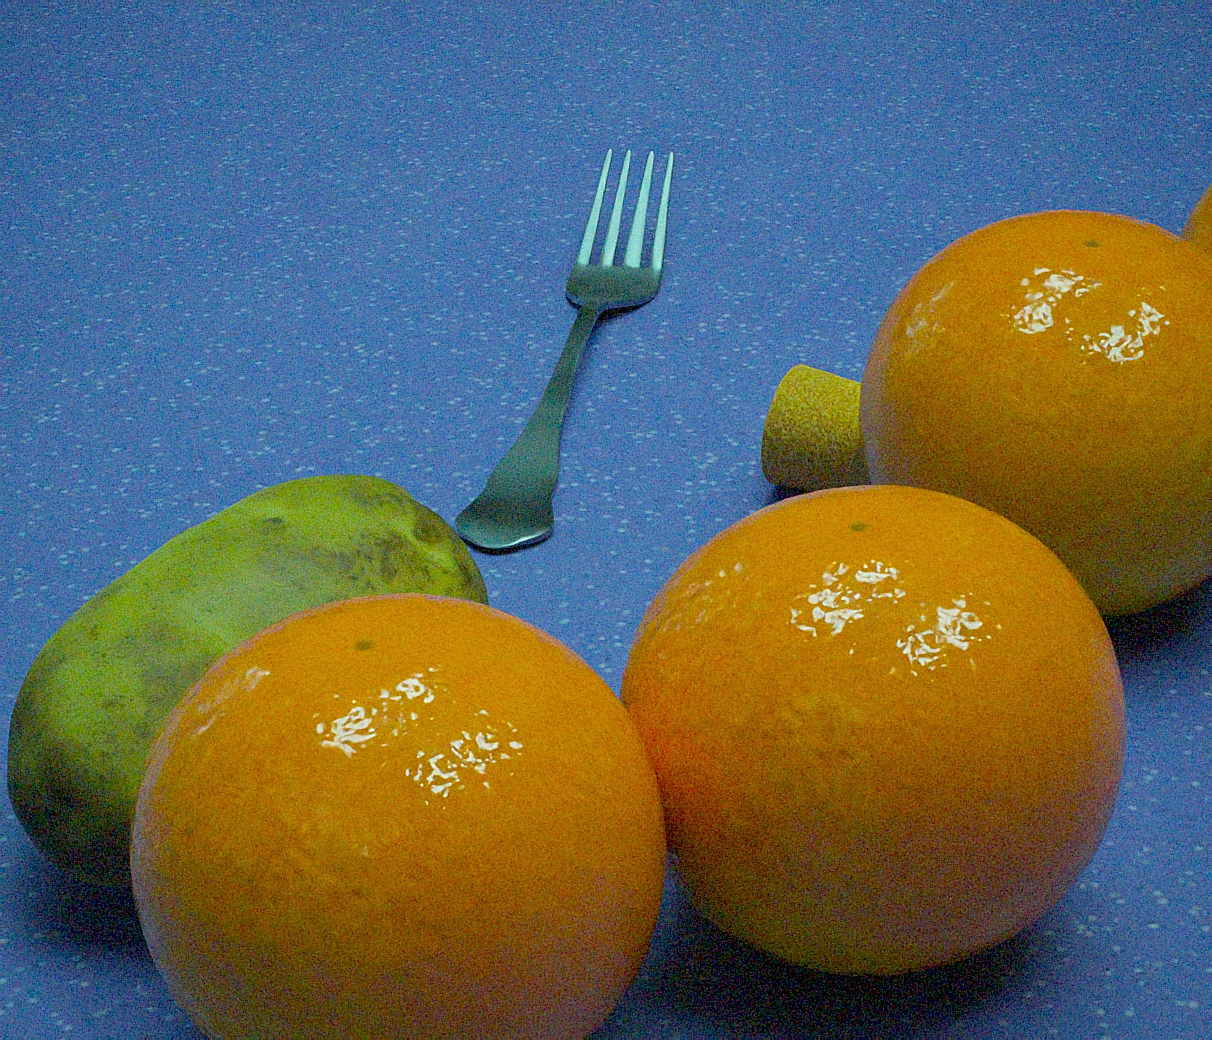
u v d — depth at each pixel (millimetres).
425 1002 452
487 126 841
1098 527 575
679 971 520
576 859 458
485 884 450
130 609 539
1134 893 535
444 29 906
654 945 527
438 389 707
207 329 737
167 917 464
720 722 483
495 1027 458
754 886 487
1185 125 833
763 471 655
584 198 797
